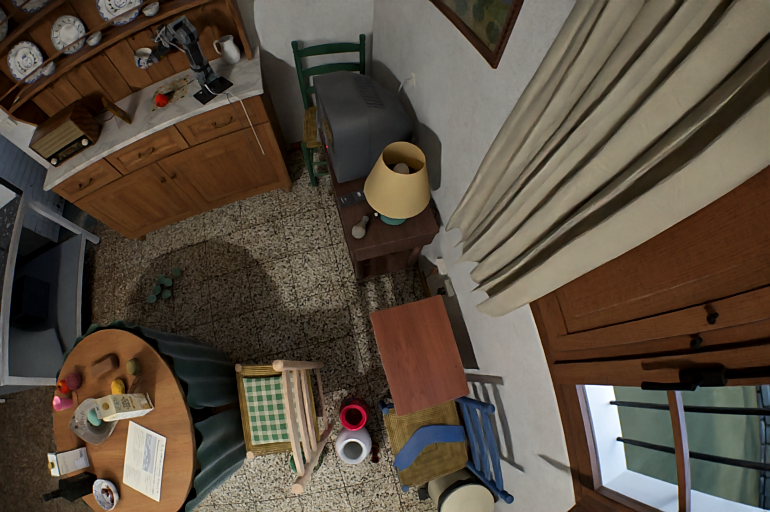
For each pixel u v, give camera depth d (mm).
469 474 1400
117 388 898
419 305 1206
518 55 482
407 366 1145
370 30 1277
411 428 1323
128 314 1788
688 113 173
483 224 724
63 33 630
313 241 1918
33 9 427
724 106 129
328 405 1664
